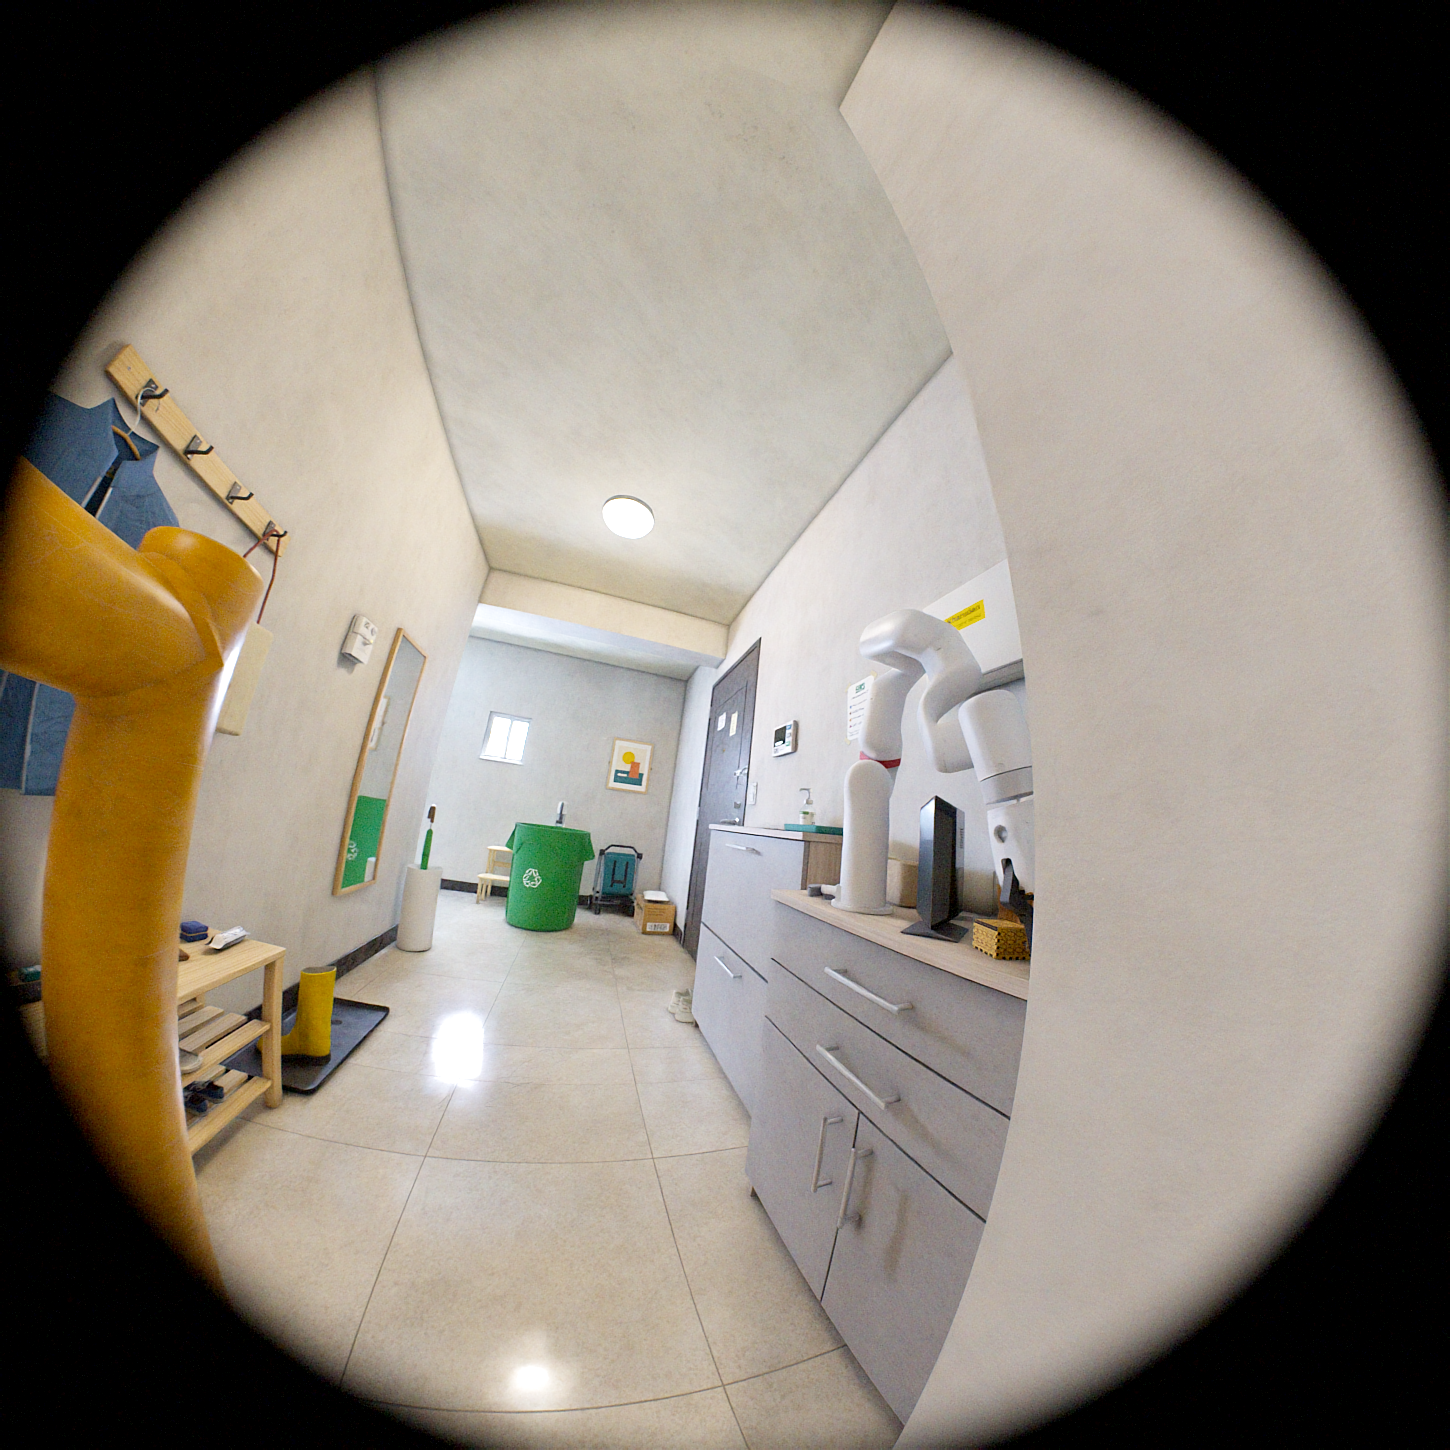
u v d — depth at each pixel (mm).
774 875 1200
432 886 2017
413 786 2083
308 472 857
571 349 1202
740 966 1301
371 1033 1096
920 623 658
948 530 1059
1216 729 74
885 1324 318
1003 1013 376
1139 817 90
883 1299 343
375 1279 345
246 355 507
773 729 2036
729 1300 473
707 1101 1145
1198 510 78
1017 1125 95
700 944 1740
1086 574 113
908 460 1273
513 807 3733
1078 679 114
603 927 3113
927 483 1166
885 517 1373
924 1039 464
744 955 1289
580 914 3407
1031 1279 66
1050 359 123
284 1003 998
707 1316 436
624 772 4157
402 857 2025
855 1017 598
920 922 637
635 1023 1633
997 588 785
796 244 838
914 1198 384
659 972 2305
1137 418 93
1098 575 109
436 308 994
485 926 2598
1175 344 76
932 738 534
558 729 4016
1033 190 114
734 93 475
